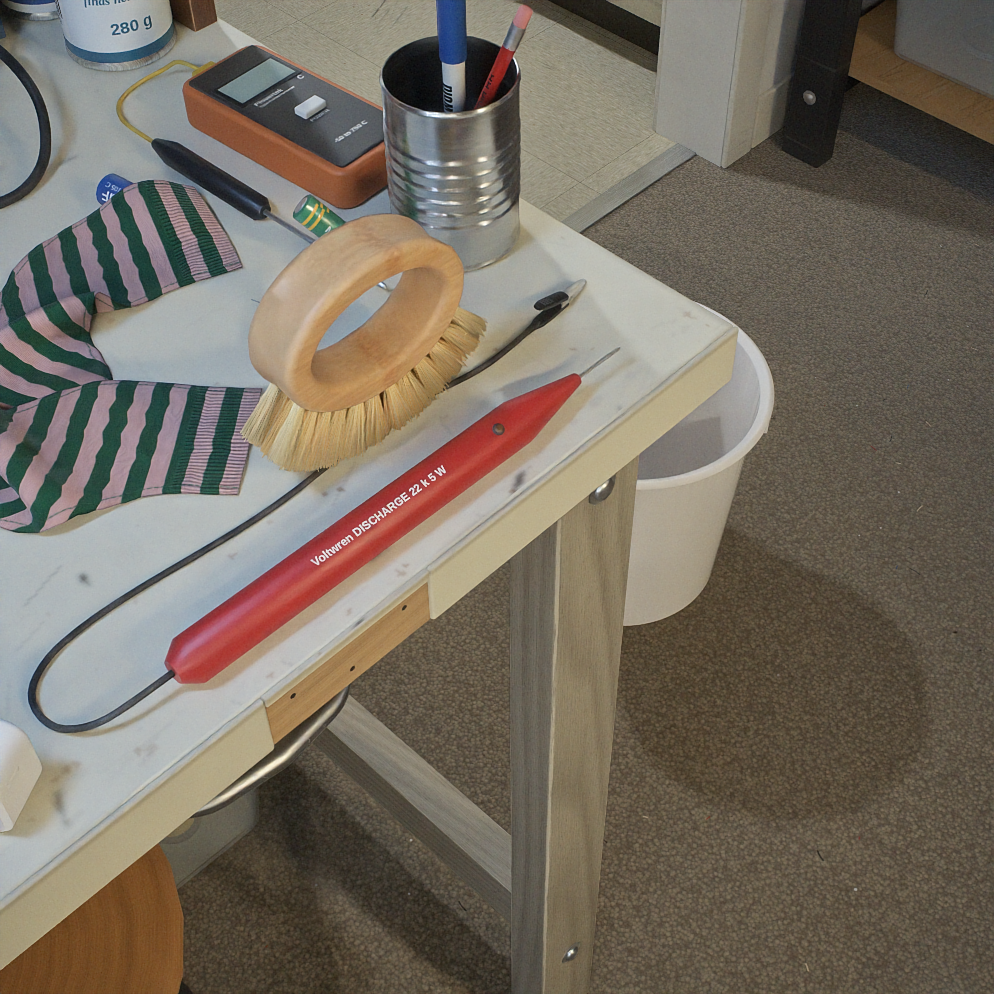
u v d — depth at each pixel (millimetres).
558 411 686
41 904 545
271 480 659
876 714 1517
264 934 1366
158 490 653
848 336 1886
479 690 1539
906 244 2003
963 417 1791
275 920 1375
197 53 882
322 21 2375
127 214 761
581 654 881
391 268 602
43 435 669
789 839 1425
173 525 643
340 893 1392
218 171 785
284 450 623
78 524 643
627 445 701
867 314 1912
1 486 655
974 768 1475
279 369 598
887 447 1760
